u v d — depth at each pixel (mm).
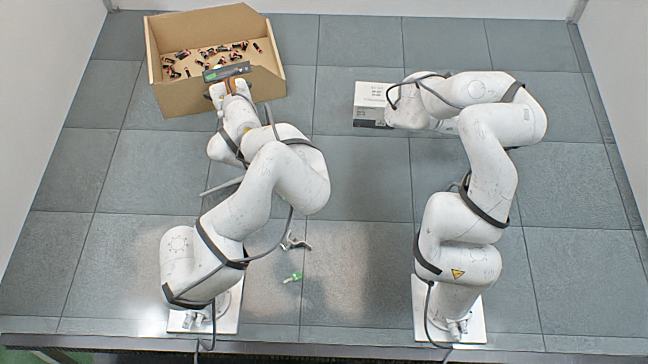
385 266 1410
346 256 1426
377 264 1413
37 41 1519
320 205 1036
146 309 1345
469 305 1199
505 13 1932
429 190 1541
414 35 1903
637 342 1300
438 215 1023
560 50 1861
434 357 1283
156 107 1715
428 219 1039
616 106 1642
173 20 1746
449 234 1033
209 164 1592
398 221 1485
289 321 1328
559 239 1454
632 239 1455
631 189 1544
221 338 1305
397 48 1866
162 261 1079
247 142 1173
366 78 1786
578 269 1406
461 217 1016
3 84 1372
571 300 1359
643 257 1425
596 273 1400
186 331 1301
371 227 1474
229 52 1850
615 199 1525
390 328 1319
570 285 1381
